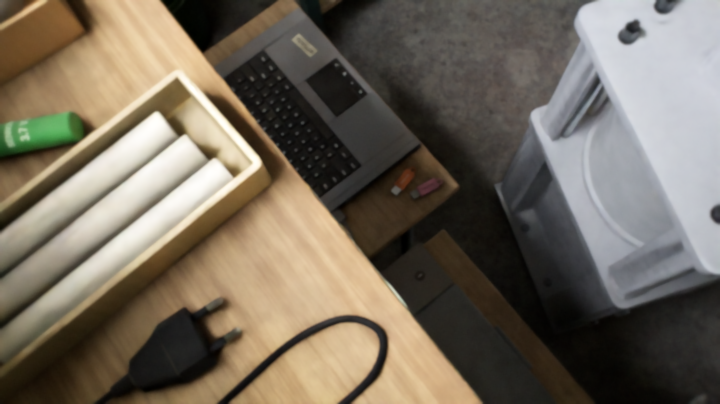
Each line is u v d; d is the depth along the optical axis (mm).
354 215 970
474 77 1823
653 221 1034
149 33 381
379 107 1007
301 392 308
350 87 1023
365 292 321
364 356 311
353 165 978
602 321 1580
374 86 1840
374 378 305
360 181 969
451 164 1745
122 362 320
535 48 1837
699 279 1120
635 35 869
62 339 308
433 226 1693
